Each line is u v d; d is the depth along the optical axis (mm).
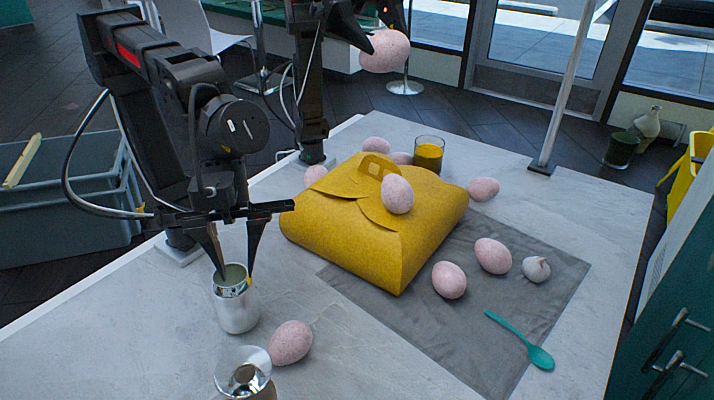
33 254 1856
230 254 872
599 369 667
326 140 1264
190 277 820
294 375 657
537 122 3044
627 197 1038
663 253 1619
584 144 2785
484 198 991
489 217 971
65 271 1851
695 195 1488
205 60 526
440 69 3590
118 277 819
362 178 858
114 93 671
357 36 610
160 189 759
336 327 729
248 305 686
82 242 1895
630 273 833
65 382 646
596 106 3029
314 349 694
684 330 787
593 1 890
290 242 902
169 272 830
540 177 1108
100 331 720
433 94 3445
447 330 723
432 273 782
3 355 683
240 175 542
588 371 664
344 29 621
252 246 550
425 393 634
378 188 837
